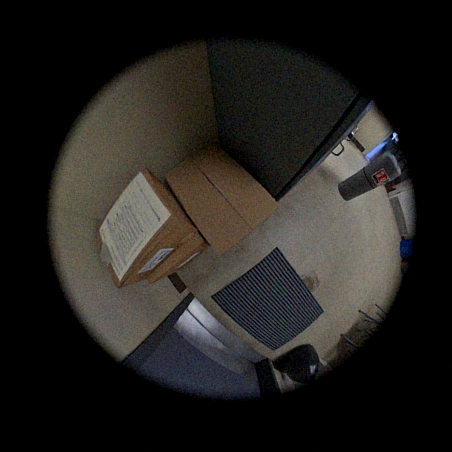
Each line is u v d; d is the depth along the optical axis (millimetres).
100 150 149
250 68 100
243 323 552
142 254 217
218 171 382
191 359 249
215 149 407
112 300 171
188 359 240
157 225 228
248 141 323
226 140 424
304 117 130
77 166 107
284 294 595
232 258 663
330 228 685
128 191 253
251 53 63
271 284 616
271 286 613
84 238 182
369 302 453
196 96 222
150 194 246
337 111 73
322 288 586
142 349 116
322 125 114
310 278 612
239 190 364
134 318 194
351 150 912
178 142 352
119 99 87
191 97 217
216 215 347
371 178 387
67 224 119
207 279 635
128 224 230
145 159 309
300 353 368
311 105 100
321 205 726
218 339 519
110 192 276
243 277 629
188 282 630
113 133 149
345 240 657
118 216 236
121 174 271
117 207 243
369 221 680
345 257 625
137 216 234
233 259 662
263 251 668
